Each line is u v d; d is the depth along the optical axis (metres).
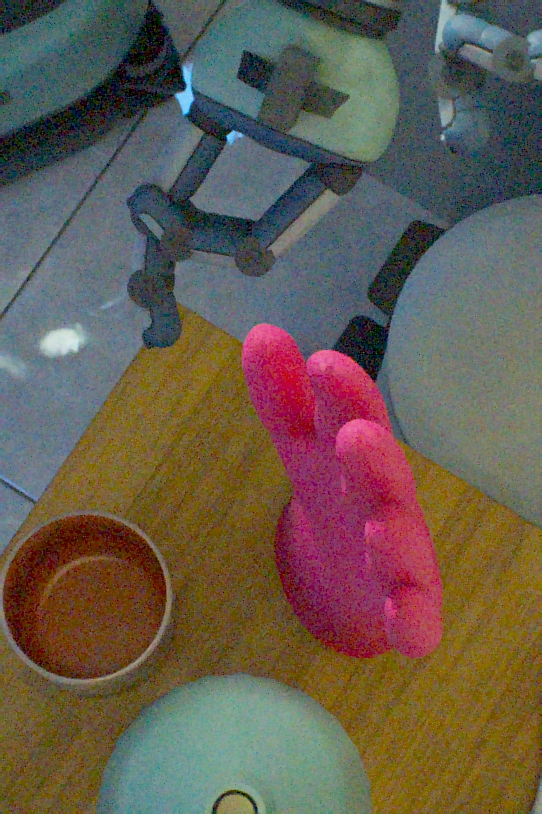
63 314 1.520
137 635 0.825
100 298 1.525
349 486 0.571
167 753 0.680
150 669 0.793
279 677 0.822
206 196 1.550
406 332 1.139
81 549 0.832
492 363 1.116
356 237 1.543
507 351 1.116
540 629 0.830
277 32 0.678
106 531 0.810
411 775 0.812
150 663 0.774
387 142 0.703
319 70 0.676
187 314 0.866
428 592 0.625
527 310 1.123
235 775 0.647
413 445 1.130
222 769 0.654
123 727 0.815
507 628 0.830
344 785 0.692
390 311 1.155
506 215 1.158
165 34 1.460
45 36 1.304
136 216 0.726
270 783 0.654
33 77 1.325
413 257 1.164
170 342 0.747
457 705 0.821
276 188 1.553
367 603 0.671
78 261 1.533
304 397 0.648
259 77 0.679
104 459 0.847
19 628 0.814
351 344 1.473
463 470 1.114
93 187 1.550
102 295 1.525
